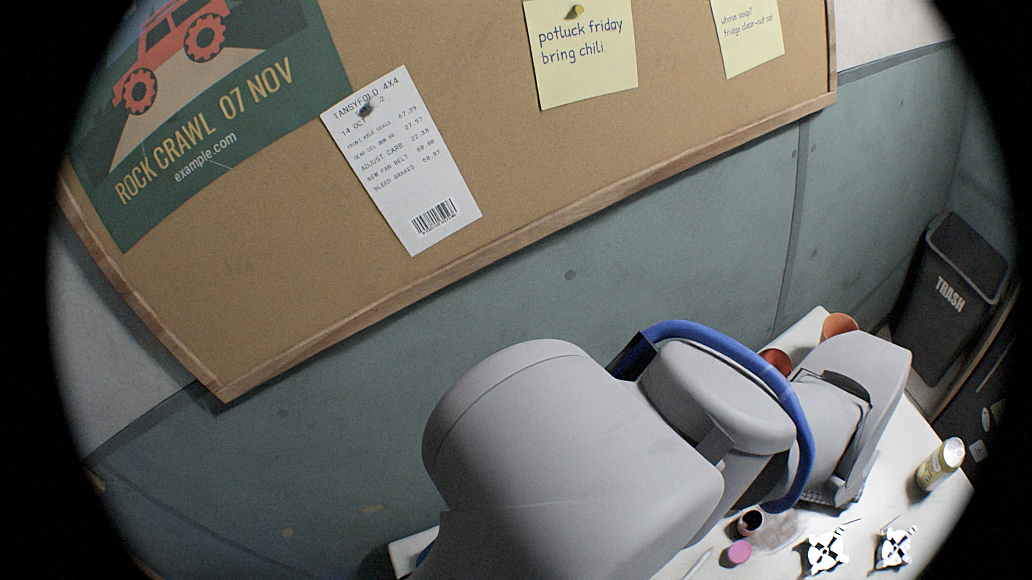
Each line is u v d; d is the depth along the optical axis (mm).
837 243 782
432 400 566
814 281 825
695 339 172
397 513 721
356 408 523
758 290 732
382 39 286
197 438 444
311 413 499
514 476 98
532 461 98
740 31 388
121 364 337
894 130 656
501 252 443
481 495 101
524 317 540
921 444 520
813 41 429
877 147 658
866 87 545
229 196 302
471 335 524
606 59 364
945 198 1082
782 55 427
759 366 155
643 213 516
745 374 161
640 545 79
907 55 541
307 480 574
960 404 796
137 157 237
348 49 280
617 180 451
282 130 293
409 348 499
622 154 434
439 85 327
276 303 378
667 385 149
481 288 489
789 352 764
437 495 725
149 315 310
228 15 217
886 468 529
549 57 345
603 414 107
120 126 212
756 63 421
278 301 378
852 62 501
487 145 376
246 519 584
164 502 483
